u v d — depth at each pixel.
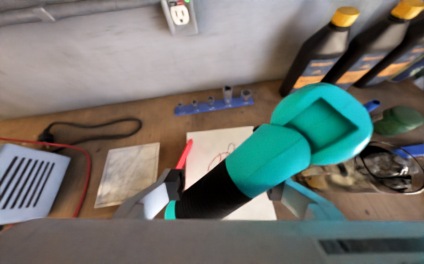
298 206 0.078
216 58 0.375
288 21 0.317
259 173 0.067
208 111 0.428
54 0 0.231
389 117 0.323
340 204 0.288
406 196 0.288
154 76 0.398
